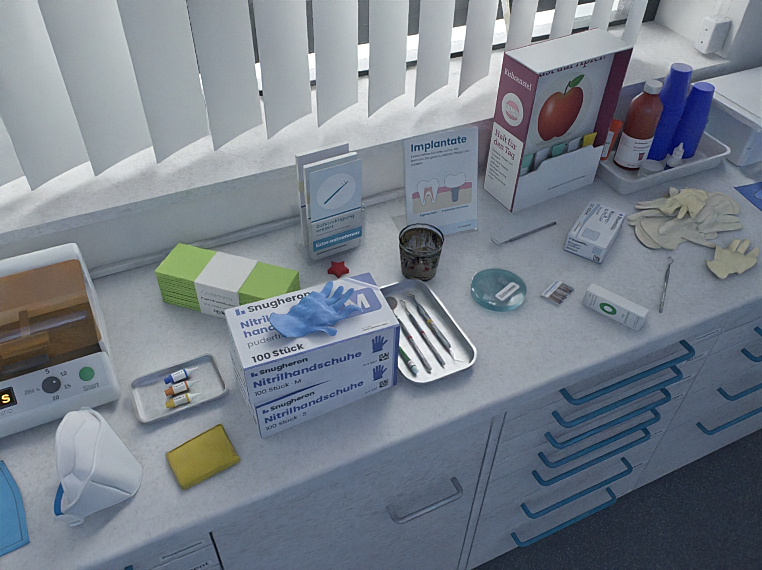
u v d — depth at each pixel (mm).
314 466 938
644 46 1641
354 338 915
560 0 1354
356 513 1104
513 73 1215
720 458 1947
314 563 1158
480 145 1428
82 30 1021
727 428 1710
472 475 1209
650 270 1253
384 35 1246
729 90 1515
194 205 1213
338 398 994
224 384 1021
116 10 1049
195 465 920
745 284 1230
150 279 1208
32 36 1009
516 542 1493
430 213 1274
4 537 854
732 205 1383
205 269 1119
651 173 1436
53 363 982
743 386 1549
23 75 1024
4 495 895
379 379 1013
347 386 985
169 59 1111
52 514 879
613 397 1260
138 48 1051
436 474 1141
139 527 868
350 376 972
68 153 1144
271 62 1171
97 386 973
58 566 830
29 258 1008
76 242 1157
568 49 1229
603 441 1295
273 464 939
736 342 1351
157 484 913
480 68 1416
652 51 1621
